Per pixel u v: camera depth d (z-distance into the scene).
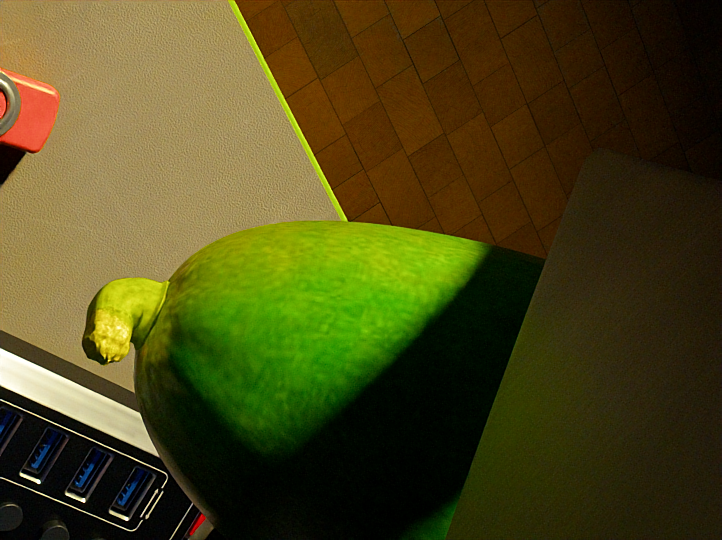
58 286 0.331
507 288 0.083
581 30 1.491
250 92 0.331
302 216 0.348
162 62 0.321
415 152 1.471
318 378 0.079
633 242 0.056
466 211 1.519
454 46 1.444
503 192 1.527
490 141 1.499
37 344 0.334
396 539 0.078
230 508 0.083
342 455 0.078
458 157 1.492
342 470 0.078
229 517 0.084
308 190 0.346
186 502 0.331
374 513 0.078
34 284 0.328
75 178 0.323
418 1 1.412
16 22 0.306
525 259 0.088
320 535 0.080
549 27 1.476
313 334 0.080
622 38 1.512
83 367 0.340
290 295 0.081
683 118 1.576
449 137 1.479
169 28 0.319
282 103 0.336
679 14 1.526
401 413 0.077
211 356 0.081
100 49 0.314
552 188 1.548
